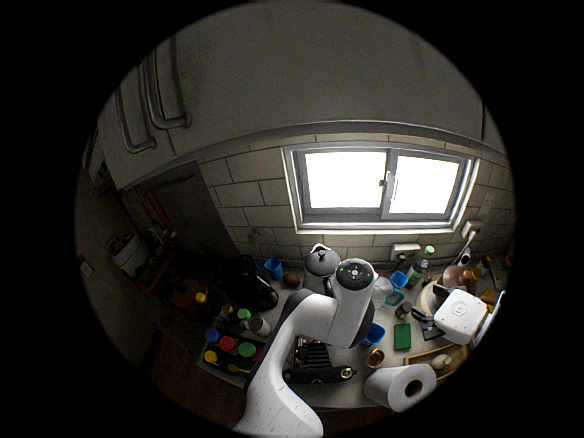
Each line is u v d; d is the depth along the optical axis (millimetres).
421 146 329
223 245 759
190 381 650
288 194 499
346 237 561
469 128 55
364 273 241
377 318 452
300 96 83
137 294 916
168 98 88
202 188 554
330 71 69
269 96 86
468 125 54
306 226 603
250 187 511
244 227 638
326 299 272
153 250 999
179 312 577
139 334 755
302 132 117
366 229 552
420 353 279
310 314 246
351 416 408
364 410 426
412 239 501
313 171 542
